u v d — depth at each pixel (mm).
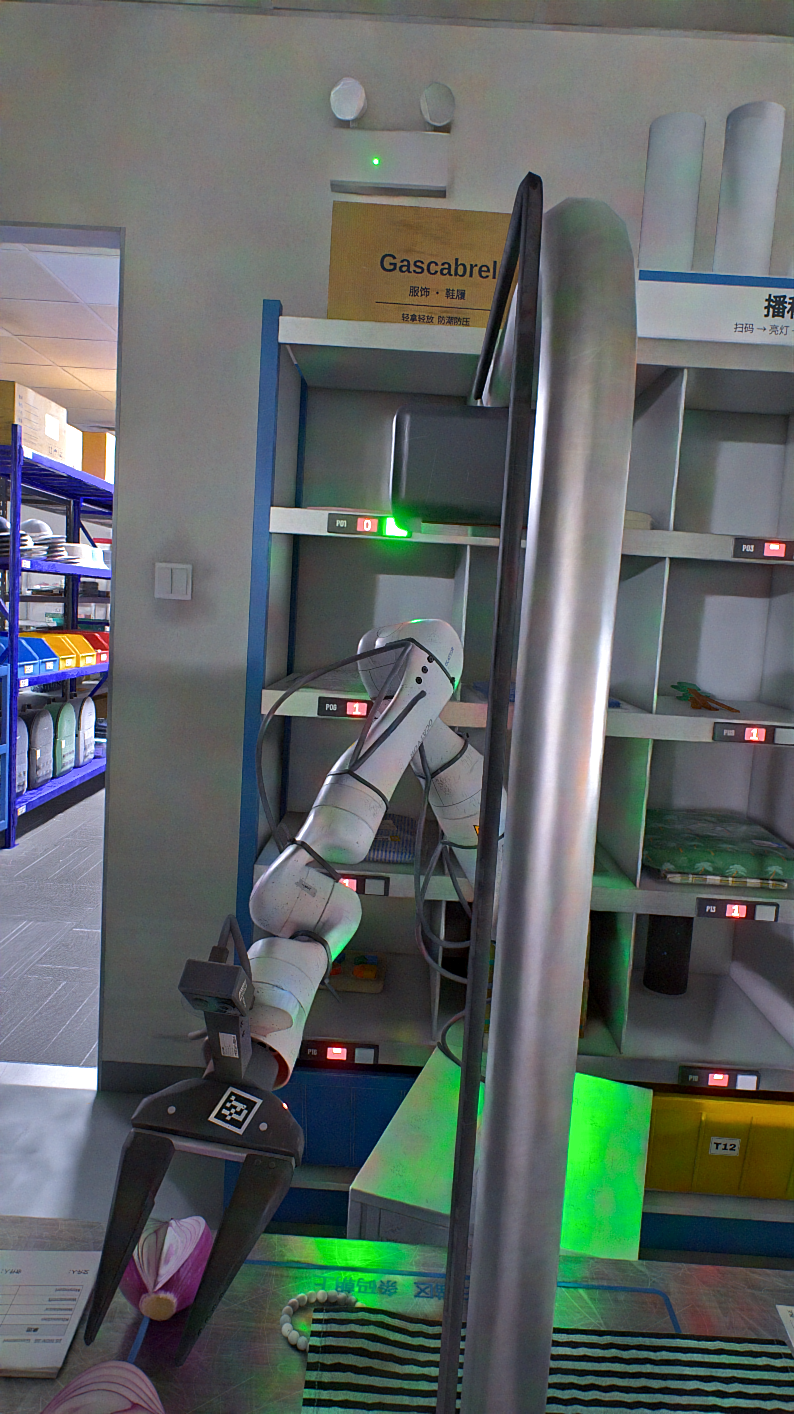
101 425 7139
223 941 654
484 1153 219
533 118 1999
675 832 1860
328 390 2061
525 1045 208
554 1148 212
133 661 2147
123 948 2223
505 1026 211
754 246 1727
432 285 1746
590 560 196
